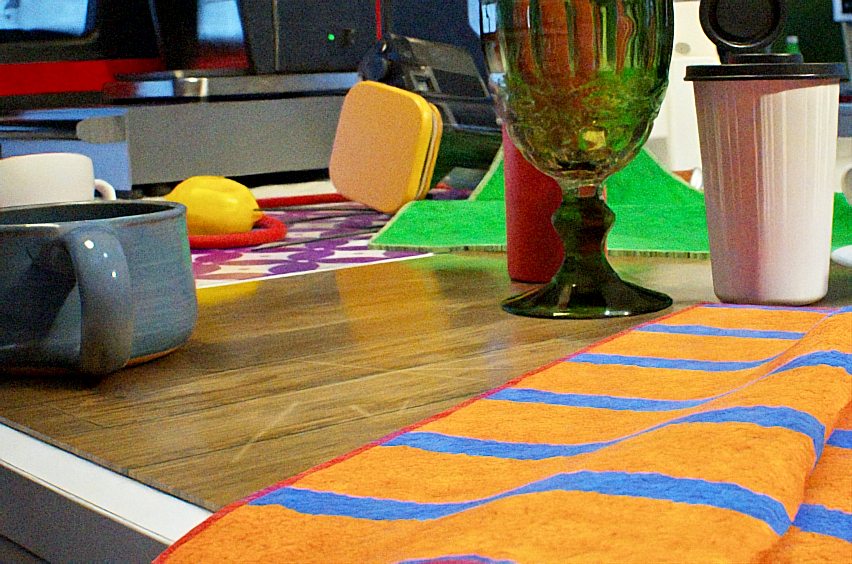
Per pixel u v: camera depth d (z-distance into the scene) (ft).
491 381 1.684
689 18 5.490
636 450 1.141
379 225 3.536
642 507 0.994
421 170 3.277
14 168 2.954
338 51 5.209
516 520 0.972
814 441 1.179
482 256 2.831
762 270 2.105
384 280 2.538
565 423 1.422
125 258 1.639
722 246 2.137
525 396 1.547
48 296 1.696
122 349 1.644
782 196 2.079
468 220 3.103
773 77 2.031
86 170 3.093
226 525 1.120
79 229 1.660
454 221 3.110
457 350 1.879
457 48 3.844
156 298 1.779
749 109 2.061
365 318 2.145
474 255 2.850
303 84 5.093
